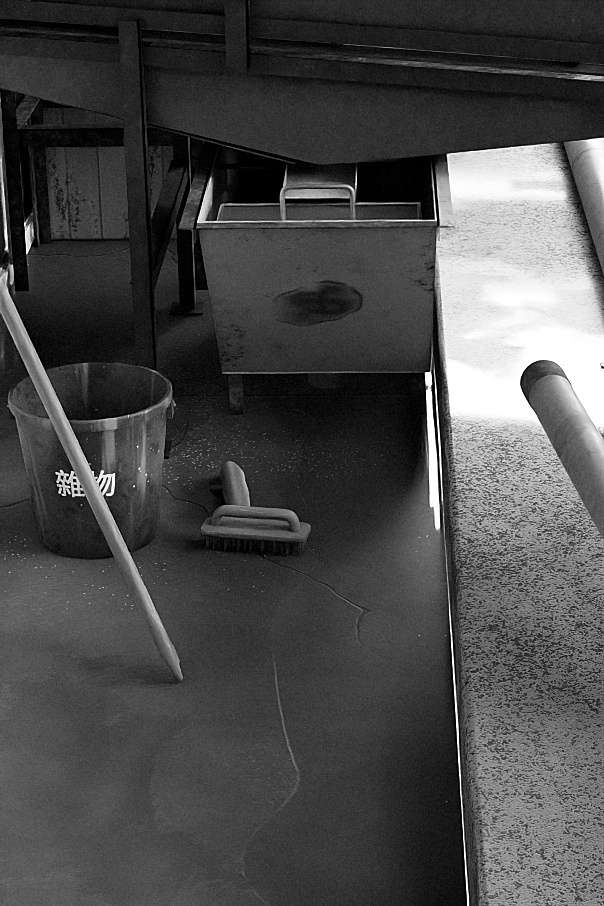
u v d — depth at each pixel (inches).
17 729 130.13
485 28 156.02
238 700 132.93
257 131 159.65
